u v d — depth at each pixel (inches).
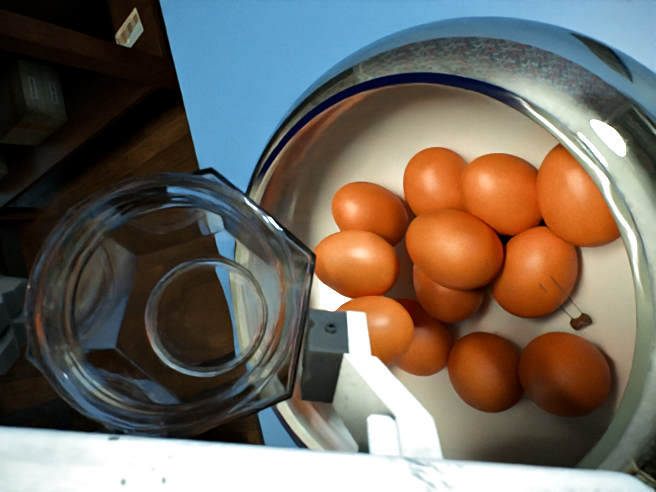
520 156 11.10
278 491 2.72
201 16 18.69
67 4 65.69
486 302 12.22
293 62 16.12
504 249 10.39
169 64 56.77
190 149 68.00
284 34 16.27
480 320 12.32
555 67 7.77
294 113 11.01
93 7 64.49
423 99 11.89
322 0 15.26
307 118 10.21
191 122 19.44
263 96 17.02
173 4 19.65
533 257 9.71
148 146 73.91
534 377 9.30
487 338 10.83
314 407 13.74
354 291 11.08
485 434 11.80
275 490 2.72
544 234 9.81
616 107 7.32
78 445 2.80
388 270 11.07
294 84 16.15
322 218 14.20
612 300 10.13
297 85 16.08
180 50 19.57
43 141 75.53
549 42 8.11
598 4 10.81
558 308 11.02
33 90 67.47
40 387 102.43
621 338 9.98
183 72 19.55
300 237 14.42
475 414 12.09
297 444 10.97
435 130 12.13
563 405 8.94
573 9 11.11
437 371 11.84
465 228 9.77
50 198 94.31
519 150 11.07
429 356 11.51
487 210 9.88
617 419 7.12
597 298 10.38
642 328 6.86
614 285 10.08
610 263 10.12
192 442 2.96
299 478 2.80
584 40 8.17
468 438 12.02
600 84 7.51
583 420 10.37
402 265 13.50
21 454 2.69
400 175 13.04
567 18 11.19
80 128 68.52
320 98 10.34
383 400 3.78
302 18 15.78
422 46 9.07
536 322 11.39
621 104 7.33
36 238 99.07
